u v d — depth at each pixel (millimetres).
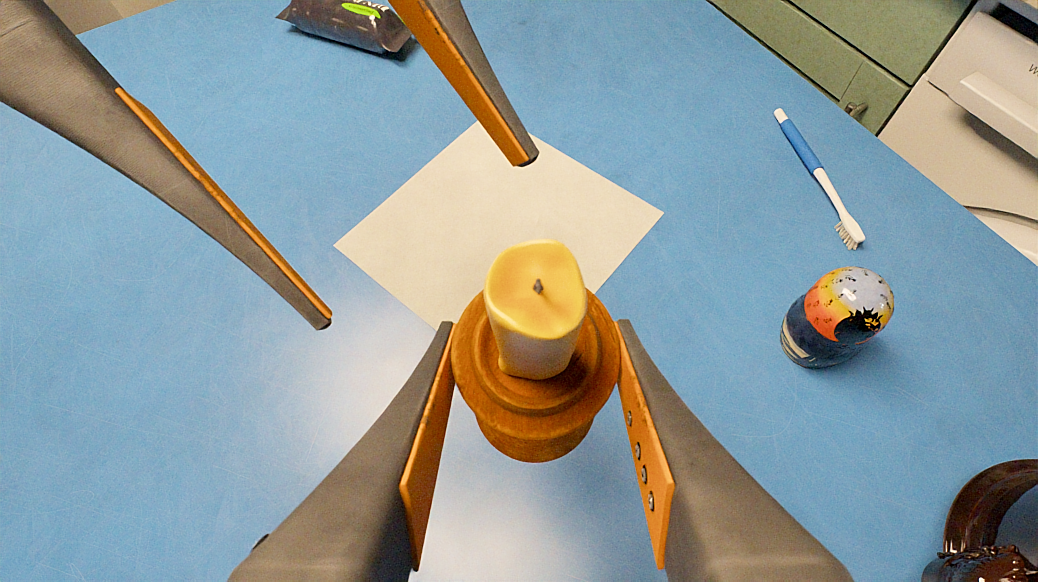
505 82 669
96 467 460
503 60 688
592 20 719
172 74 703
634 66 672
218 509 440
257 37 733
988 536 357
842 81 751
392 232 565
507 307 76
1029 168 597
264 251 120
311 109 660
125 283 550
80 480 456
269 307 529
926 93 654
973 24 573
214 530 432
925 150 690
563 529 421
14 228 591
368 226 570
